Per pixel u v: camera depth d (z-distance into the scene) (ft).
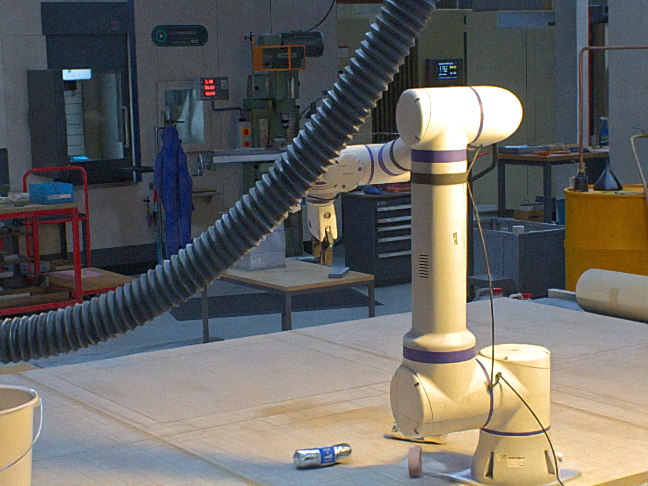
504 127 9.497
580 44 43.793
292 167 5.728
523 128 48.037
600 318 16.174
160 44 37.551
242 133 36.535
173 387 13.308
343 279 20.060
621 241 23.316
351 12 58.838
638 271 23.381
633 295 16.225
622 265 23.366
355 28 52.068
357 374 13.637
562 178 44.808
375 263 34.638
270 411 12.282
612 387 12.807
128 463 10.792
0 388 9.787
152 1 37.302
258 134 36.549
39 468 10.726
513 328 15.726
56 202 29.793
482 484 9.911
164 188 36.017
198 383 13.446
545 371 9.864
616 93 30.815
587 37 43.934
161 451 11.103
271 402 12.608
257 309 32.060
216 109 36.045
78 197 36.623
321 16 40.380
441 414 9.526
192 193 38.199
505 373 9.766
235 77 38.956
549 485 9.846
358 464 10.590
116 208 37.270
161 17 37.496
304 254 37.463
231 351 14.905
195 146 38.363
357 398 12.666
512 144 48.595
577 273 23.856
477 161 50.534
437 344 9.483
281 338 15.533
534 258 28.008
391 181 11.337
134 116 37.275
